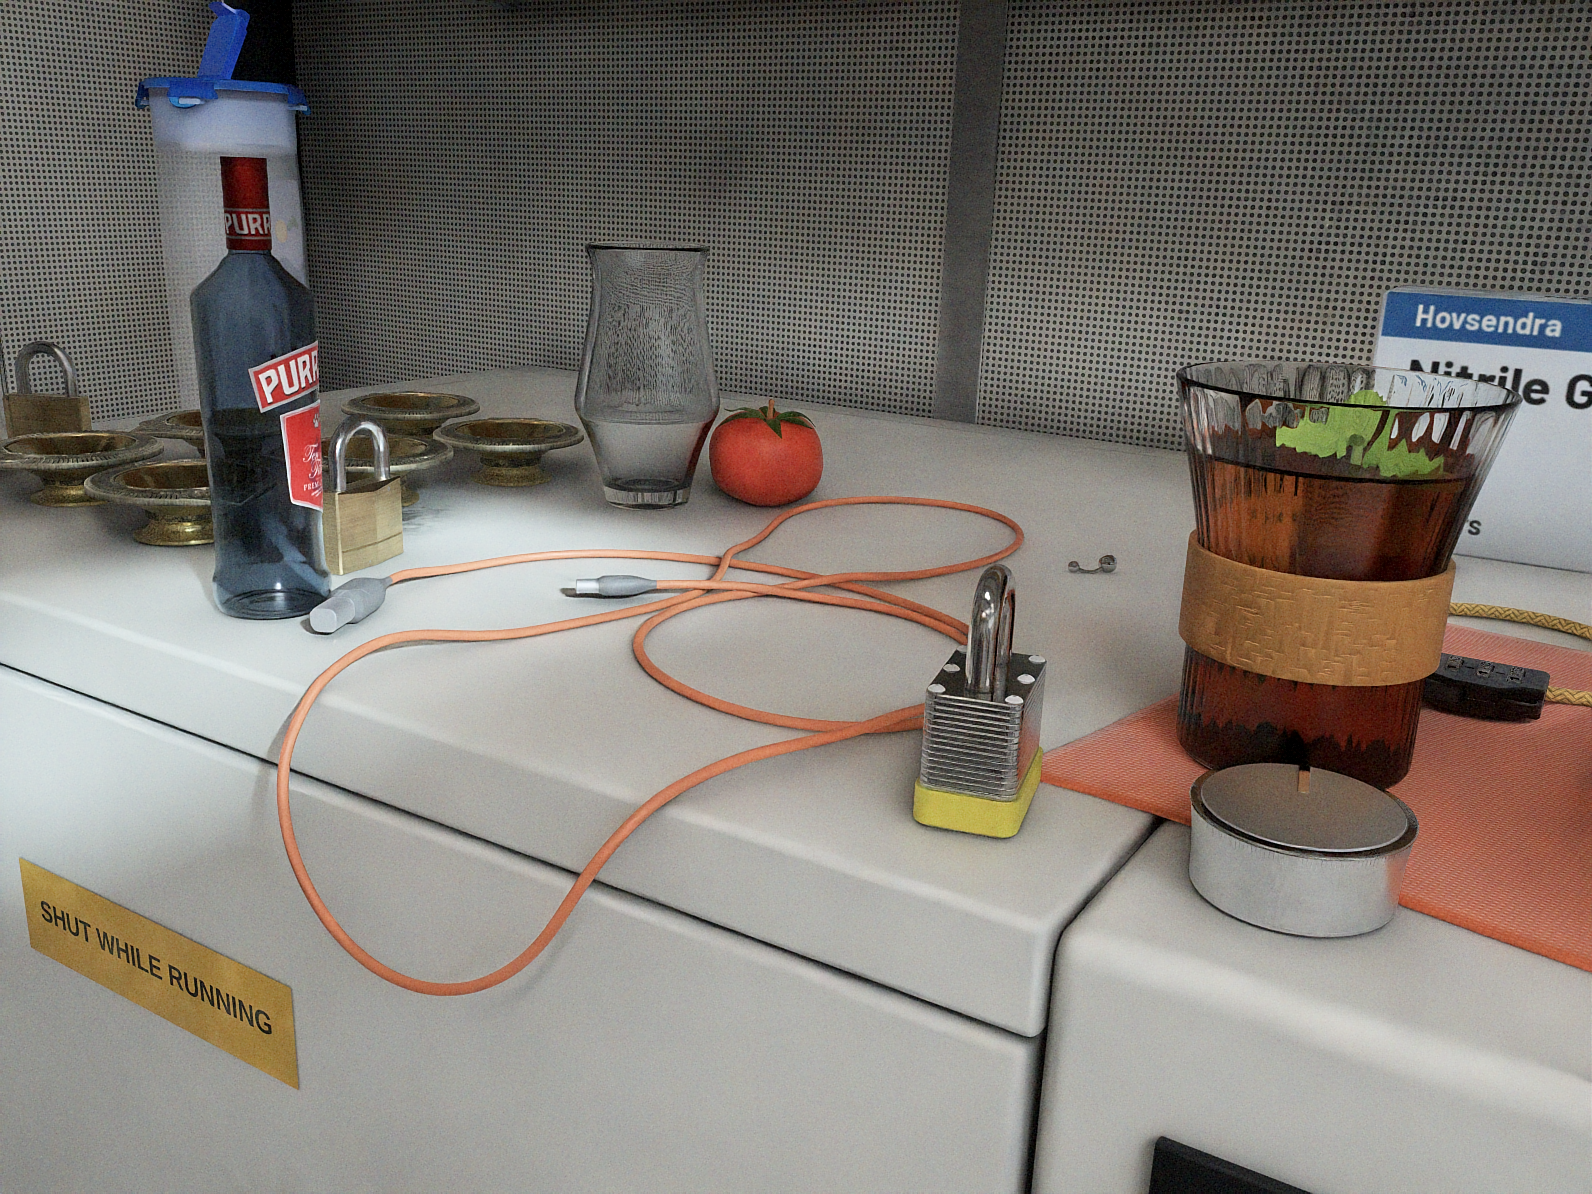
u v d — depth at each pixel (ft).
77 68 3.606
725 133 3.329
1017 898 1.063
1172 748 1.345
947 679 1.170
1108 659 1.604
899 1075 1.127
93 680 1.633
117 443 2.218
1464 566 2.063
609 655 1.558
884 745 1.339
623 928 1.258
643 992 1.263
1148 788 1.253
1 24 3.431
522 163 3.676
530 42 3.573
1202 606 1.257
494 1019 1.384
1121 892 1.078
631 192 3.512
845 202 3.202
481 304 3.865
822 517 2.217
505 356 3.862
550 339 3.762
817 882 1.127
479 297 3.863
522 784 1.285
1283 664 1.203
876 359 3.252
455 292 3.906
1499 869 1.129
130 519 2.055
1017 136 2.954
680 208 3.445
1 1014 1.956
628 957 1.263
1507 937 1.023
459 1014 1.411
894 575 1.862
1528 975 0.983
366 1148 1.553
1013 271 3.026
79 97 3.624
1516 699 1.432
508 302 3.811
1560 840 1.186
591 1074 1.325
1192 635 1.276
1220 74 2.712
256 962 1.585
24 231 3.570
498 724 1.356
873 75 3.095
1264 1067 0.956
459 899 1.370
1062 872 1.106
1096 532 2.185
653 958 1.246
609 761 1.281
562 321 3.726
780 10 3.180
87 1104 1.881
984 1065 1.081
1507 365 2.030
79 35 3.595
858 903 1.110
